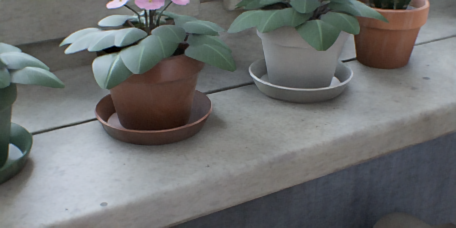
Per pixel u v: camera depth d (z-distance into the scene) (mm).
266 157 521
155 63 487
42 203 458
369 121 582
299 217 788
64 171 499
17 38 642
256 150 531
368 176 829
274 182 526
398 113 598
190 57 502
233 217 729
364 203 846
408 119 591
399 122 585
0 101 460
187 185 483
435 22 859
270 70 635
